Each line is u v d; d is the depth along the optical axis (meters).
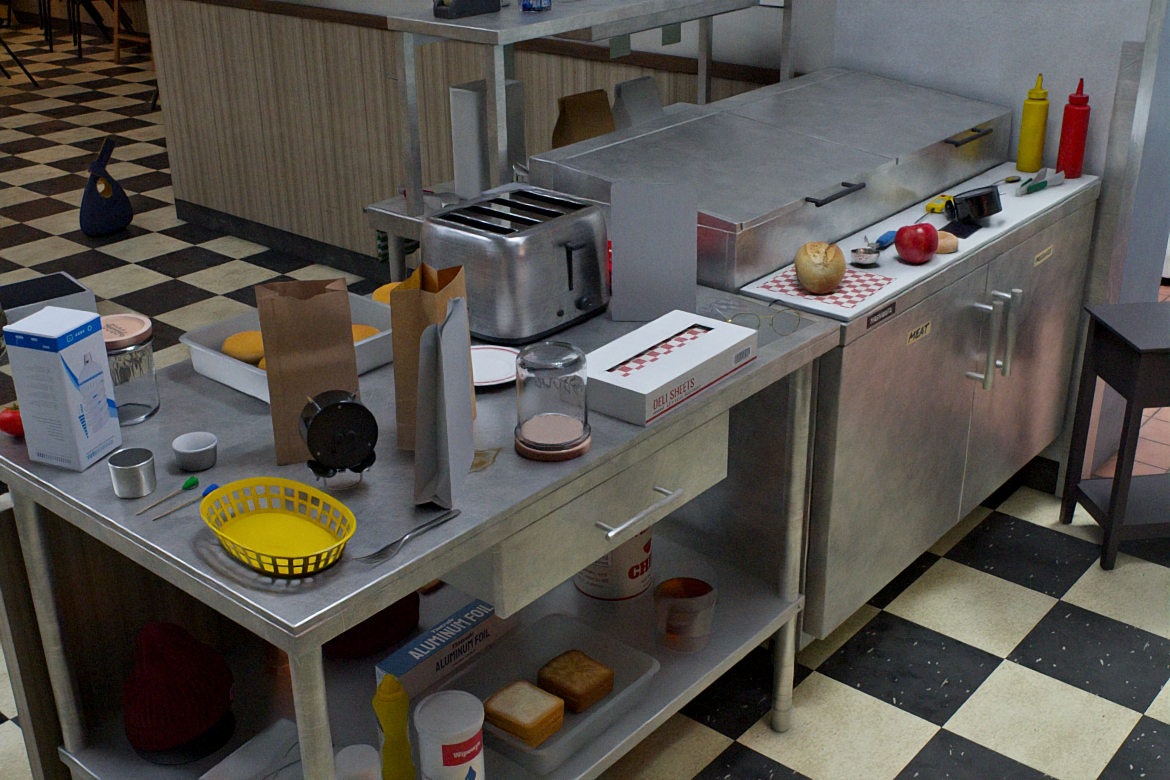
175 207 6.241
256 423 2.016
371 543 1.690
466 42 4.509
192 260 5.527
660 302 2.364
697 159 2.806
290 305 1.815
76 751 2.206
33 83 8.865
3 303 4.804
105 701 2.310
